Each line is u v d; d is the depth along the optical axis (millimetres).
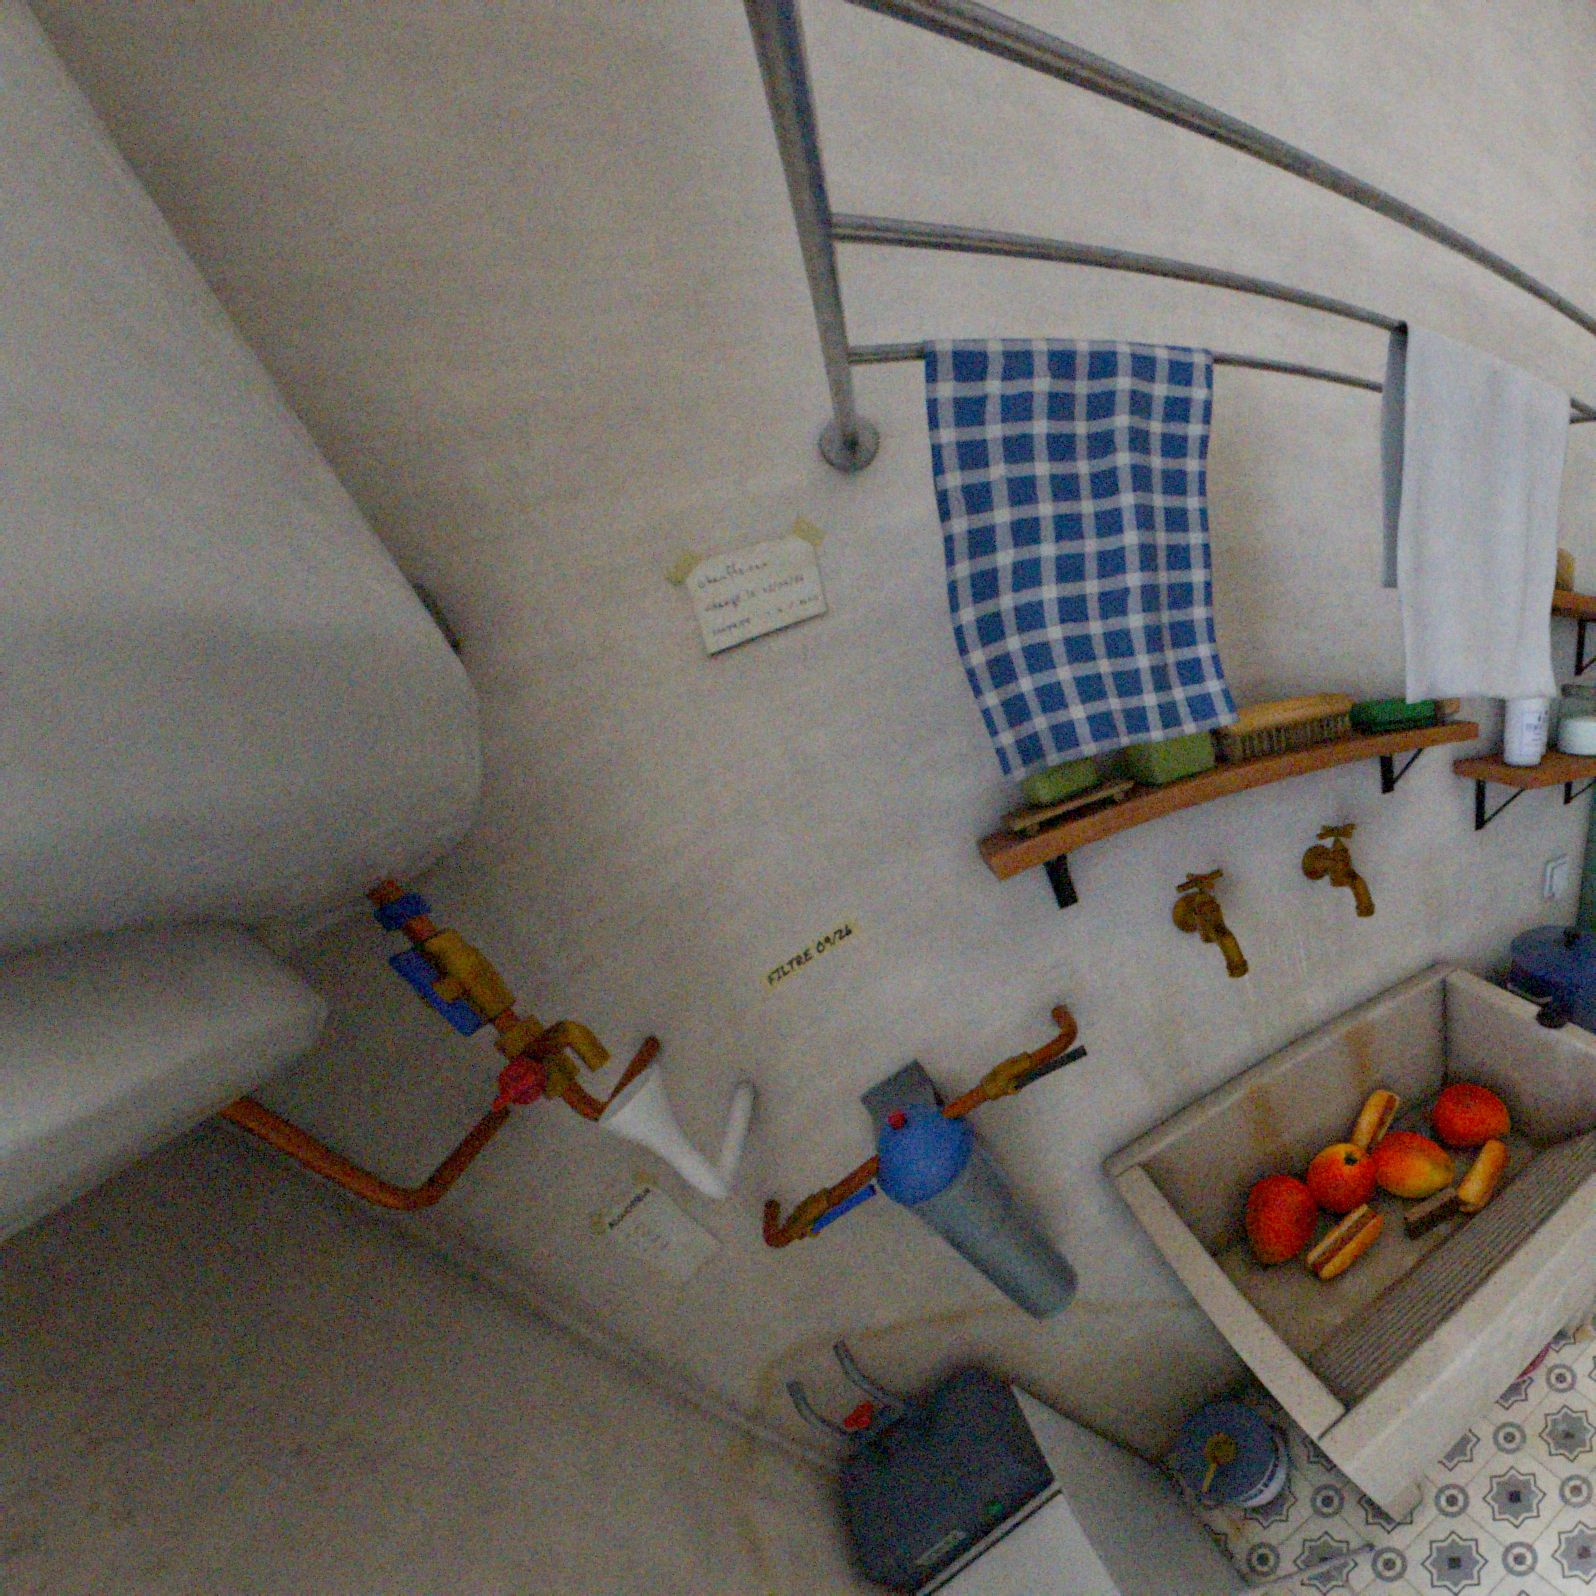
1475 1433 1256
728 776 190
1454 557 364
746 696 171
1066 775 391
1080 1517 592
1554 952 1062
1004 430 147
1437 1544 1075
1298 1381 528
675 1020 223
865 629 222
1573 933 1052
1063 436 176
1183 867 612
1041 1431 687
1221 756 556
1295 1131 945
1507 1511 1129
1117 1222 788
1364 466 435
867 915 357
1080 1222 732
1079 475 207
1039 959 529
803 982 326
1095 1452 835
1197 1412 1092
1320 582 512
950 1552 486
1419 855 897
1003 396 128
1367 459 430
